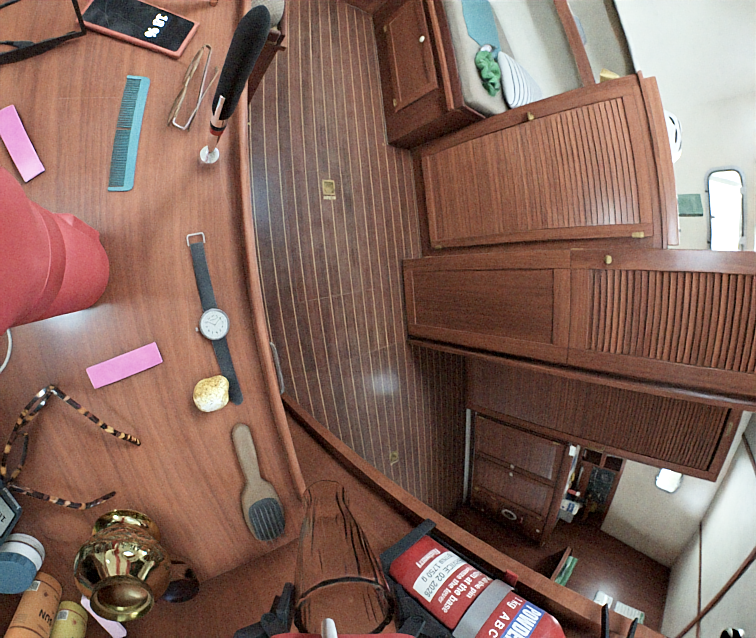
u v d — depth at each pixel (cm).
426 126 125.7
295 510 41.6
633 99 64.9
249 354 36.1
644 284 70.1
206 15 24.3
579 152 87.9
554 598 23.2
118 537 19.0
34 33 11.8
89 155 20.1
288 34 99.6
